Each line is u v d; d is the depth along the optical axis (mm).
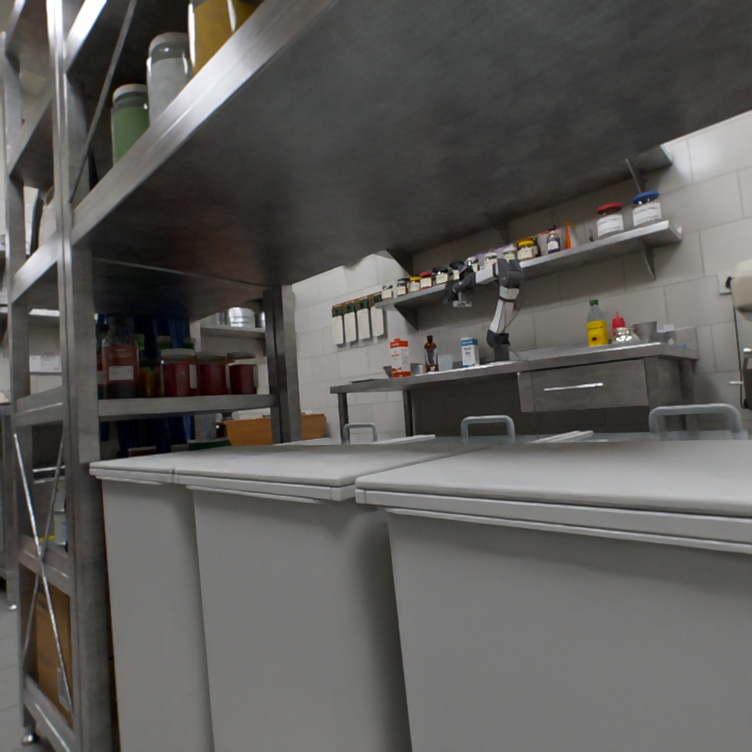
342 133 599
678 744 256
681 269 2049
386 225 911
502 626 323
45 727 1040
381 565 458
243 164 654
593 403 1666
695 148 2012
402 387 2464
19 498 1213
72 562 897
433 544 359
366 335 3264
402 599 383
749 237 1893
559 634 297
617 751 276
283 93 516
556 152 687
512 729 320
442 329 2884
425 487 354
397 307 2874
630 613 270
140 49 873
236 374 1267
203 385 1207
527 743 313
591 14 441
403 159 673
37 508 2231
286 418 1237
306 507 460
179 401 1071
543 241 2371
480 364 2045
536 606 307
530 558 308
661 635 260
